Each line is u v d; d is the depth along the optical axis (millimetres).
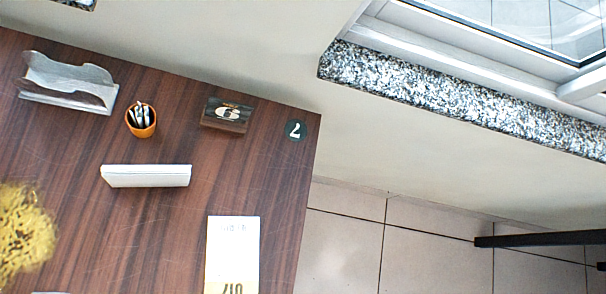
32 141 614
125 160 649
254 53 707
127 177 561
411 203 1633
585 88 731
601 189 1119
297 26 610
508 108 777
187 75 834
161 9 621
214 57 743
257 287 658
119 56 797
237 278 652
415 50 704
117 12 647
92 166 631
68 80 649
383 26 696
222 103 625
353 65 691
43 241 583
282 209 708
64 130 632
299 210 717
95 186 625
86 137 639
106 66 679
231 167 700
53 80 642
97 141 643
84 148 634
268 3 568
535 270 1748
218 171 691
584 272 1830
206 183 679
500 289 1667
